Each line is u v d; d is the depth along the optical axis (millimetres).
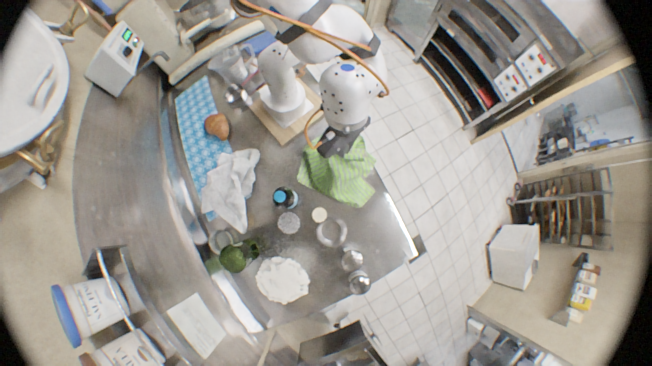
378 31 1708
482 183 1482
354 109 257
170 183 515
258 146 628
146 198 378
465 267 1385
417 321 1333
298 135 630
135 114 393
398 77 1615
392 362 1262
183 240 476
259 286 549
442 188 1483
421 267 1405
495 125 1201
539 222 985
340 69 226
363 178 612
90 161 160
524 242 795
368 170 509
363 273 545
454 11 632
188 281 395
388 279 1401
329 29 172
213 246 558
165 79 641
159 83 574
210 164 620
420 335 1304
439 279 1383
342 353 542
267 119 620
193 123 641
